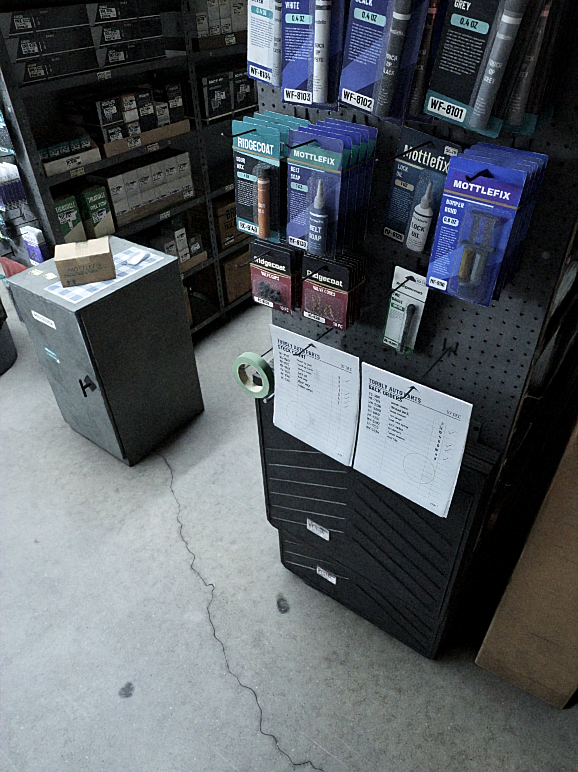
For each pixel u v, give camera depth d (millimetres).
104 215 2358
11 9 1872
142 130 2362
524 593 1397
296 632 1786
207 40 2442
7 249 2516
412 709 1589
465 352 1042
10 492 2297
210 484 2302
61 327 1993
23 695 1648
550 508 1209
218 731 1559
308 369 1129
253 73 950
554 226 820
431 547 1277
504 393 1038
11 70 1823
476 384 1067
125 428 2274
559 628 1391
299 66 780
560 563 1276
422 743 1517
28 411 2713
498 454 1111
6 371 2987
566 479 1146
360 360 1226
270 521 1710
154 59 2277
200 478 2330
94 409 2228
